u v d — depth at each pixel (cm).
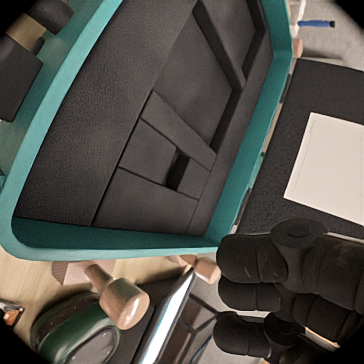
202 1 17.1
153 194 19.3
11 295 16.7
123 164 15.5
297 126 31.3
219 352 139.7
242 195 31.0
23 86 8.8
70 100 11.1
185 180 23.0
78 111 11.7
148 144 17.0
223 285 9.0
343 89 29.8
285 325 8.4
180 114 22.1
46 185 11.4
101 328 19.9
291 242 6.6
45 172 11.1
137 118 15.5
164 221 22.0
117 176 15.4
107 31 11.5
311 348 7.0
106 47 11.8
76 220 13.6
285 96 33.1
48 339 16.3
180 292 36.3
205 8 17.8
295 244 6.4
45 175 11.2
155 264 35.3
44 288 19.5
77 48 7.7
